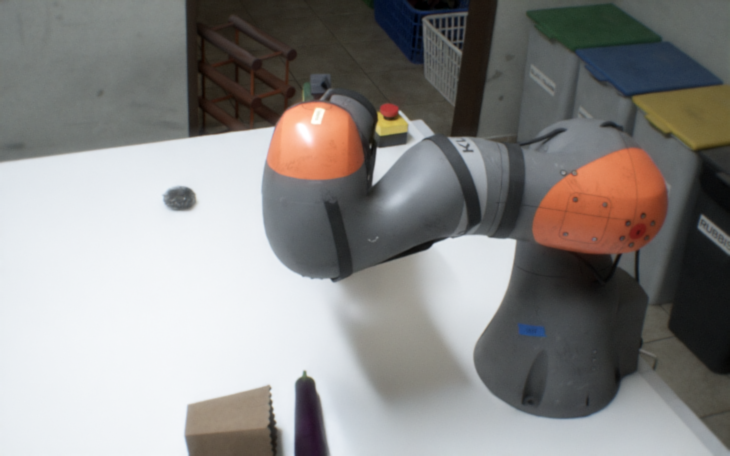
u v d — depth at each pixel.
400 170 1.338
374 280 1.826
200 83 4.017
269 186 1.267
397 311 1.758
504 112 3.640
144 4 2.916
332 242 1.269
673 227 2.877
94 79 2.984
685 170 2.767
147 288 1.753
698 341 2.844
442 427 1.535
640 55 3.153
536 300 1.518
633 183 1.360
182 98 3.127
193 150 2.151
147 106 3.097
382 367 1.636
